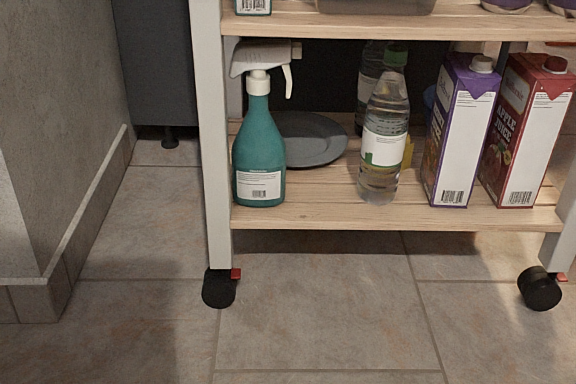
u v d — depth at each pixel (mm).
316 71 1046
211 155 648
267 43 625
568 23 600
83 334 745
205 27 562
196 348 731
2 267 708
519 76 687
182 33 996
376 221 719
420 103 1092
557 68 660
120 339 740
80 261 839
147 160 1132
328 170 822
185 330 756
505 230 732
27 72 674
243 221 709
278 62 631
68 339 737
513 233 973
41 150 715
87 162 888
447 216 735
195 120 1095
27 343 729
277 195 724
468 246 936
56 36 762
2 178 633
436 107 731
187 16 979
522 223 729
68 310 780
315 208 738
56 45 762
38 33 705
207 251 897
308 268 872
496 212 747
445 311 807
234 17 579
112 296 805
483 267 893
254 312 789
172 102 1071
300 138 895
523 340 768
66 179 800
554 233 754
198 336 748
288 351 733
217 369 706
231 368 708
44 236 727
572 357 748
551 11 637
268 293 822
